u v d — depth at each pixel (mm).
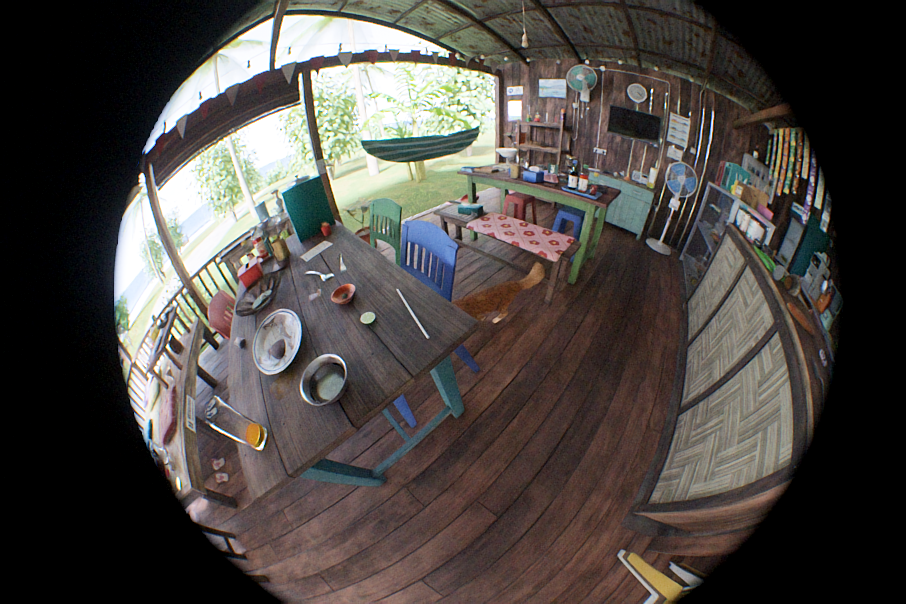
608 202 1181
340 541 404
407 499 655
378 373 392
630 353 1182
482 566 408
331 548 351
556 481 707
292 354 386
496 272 1854
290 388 341
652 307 1469
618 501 560
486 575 367
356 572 280
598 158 2401
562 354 1231
